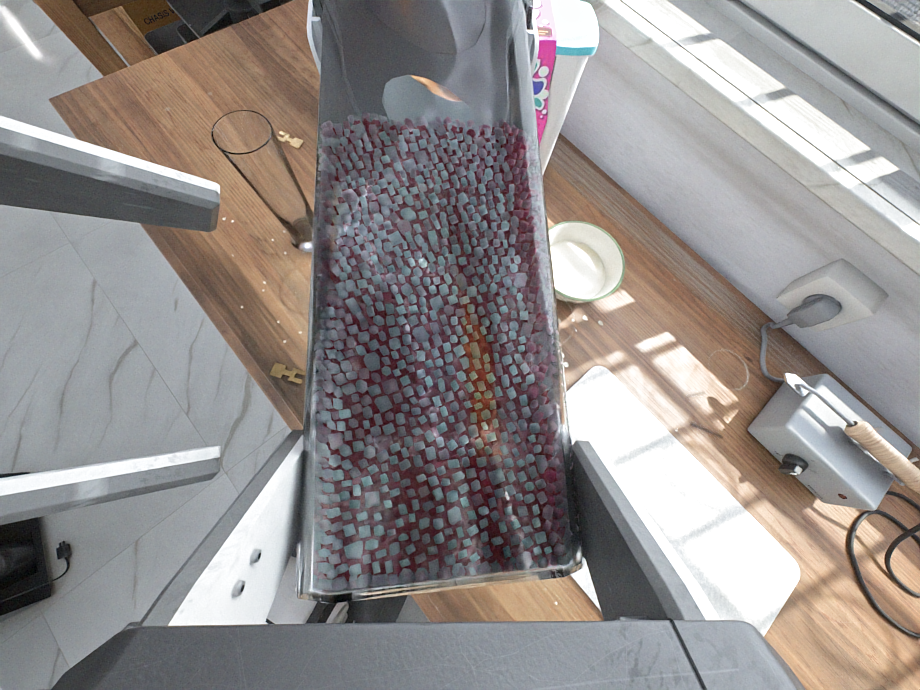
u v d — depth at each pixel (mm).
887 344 466
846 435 424
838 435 423
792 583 425
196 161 545
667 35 437
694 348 516
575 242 521
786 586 423
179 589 59
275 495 82
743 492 458
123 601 1067
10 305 1310
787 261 495
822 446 418
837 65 415
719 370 509
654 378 497
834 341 514
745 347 524
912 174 396
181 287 1385
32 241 1393
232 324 471
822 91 427
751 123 408
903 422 513
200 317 1354
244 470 1204
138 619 1057
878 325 460
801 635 413
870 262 425
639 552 76
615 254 493
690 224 570
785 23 425
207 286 484
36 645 1021
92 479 79
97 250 1404
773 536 444
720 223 532
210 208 111
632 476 448
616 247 490
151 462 87
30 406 1211
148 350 1300
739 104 409
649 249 564
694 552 426
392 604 978
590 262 513
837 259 448
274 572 85
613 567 84
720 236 545
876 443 397
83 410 1220
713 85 415
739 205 496
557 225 491
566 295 457
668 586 68
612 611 83
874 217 379
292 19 658
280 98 597
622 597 79
